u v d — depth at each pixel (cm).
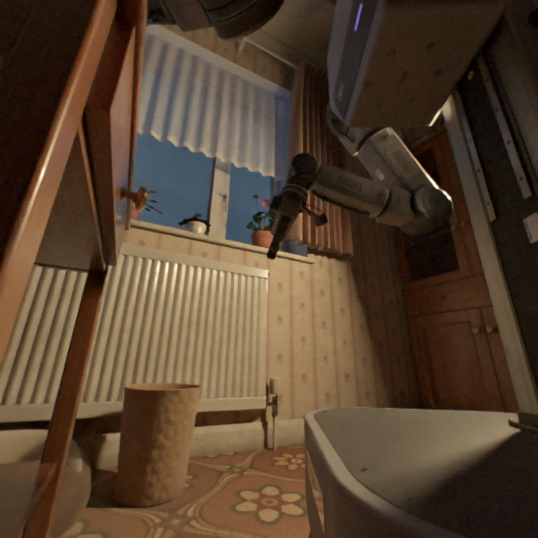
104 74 20.3
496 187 40.2
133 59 25.3
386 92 49.0
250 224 155.5
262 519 60.8
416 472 19.8
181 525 57.7
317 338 139.1
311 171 62.6
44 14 15.9
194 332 107.6
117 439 90.5
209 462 93.8
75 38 16.3
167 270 109.9
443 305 149.9
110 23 20.8
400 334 166.9
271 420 116.5
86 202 28.5
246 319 118.4
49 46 15.5
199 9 34.2
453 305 145.3
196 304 110.9
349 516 16.4
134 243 112.4
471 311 137.2
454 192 155.1
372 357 151.7
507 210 38.2
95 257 44.1
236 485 77.0
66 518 52.7
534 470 20.8
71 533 54.1
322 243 145.5
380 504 15.3
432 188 64.2
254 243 145.0
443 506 15.1
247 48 180.4
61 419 43.0
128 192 37.7
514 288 37.0
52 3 16.3
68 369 45.2
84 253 42.6
